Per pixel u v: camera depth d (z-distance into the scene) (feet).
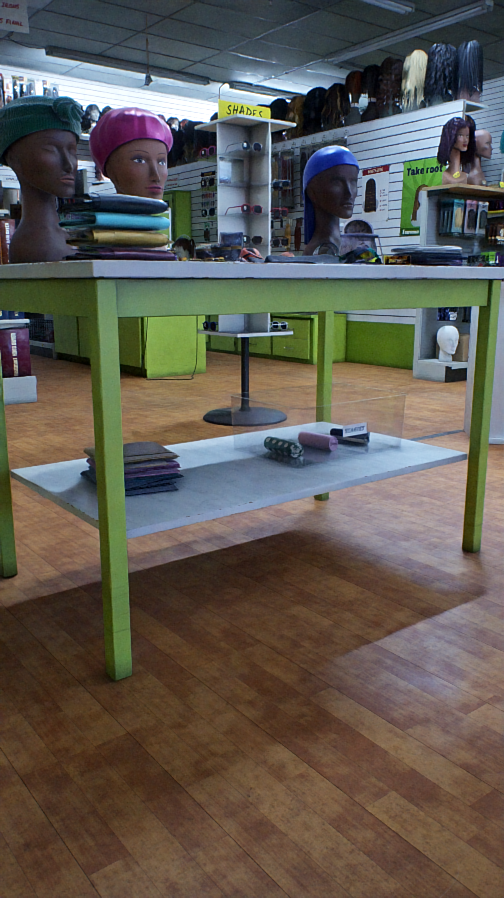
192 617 5.537
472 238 19.423
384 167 20.806
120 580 4.529
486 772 3.787
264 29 27.739
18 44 29.469
